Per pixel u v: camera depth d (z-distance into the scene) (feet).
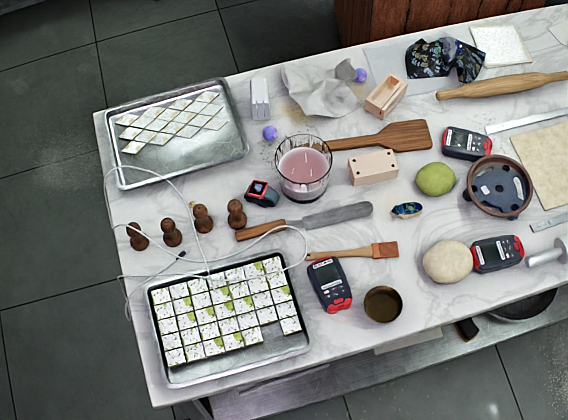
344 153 5.465
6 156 8.864
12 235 8.362
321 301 4.869
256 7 9.811
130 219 5.270
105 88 9.273
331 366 6.858
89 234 8.341
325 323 4.884
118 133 5.592
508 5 6.781
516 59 5.818
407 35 5.967
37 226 8.406
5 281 8.099
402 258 5.076
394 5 6.683
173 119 5.606
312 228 5.187
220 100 5.698
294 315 4.855
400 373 6.803
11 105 9.222
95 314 7.902
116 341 7.759
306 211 5.259
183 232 5.212
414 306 4.917
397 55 5.870
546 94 5.678
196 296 4.918
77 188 8.619
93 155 8.820
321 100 5.609
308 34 9.565
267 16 9.730
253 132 5.568
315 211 5.257
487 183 5.197
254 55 9.428
